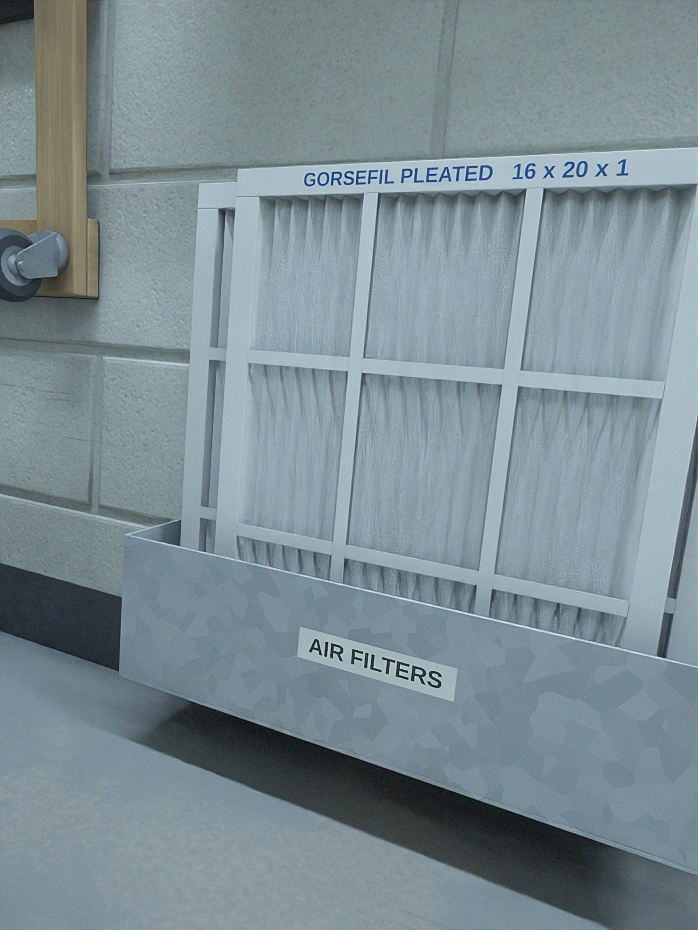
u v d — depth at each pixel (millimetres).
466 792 489
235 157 656
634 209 442
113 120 713
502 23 539
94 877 477
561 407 471
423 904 480
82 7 662
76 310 763
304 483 560
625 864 540
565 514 482
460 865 522
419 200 494
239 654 563
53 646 834
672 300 437
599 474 464
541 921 474
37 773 588
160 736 663
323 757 652
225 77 651
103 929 435
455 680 483
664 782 431
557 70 526
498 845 549
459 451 510
